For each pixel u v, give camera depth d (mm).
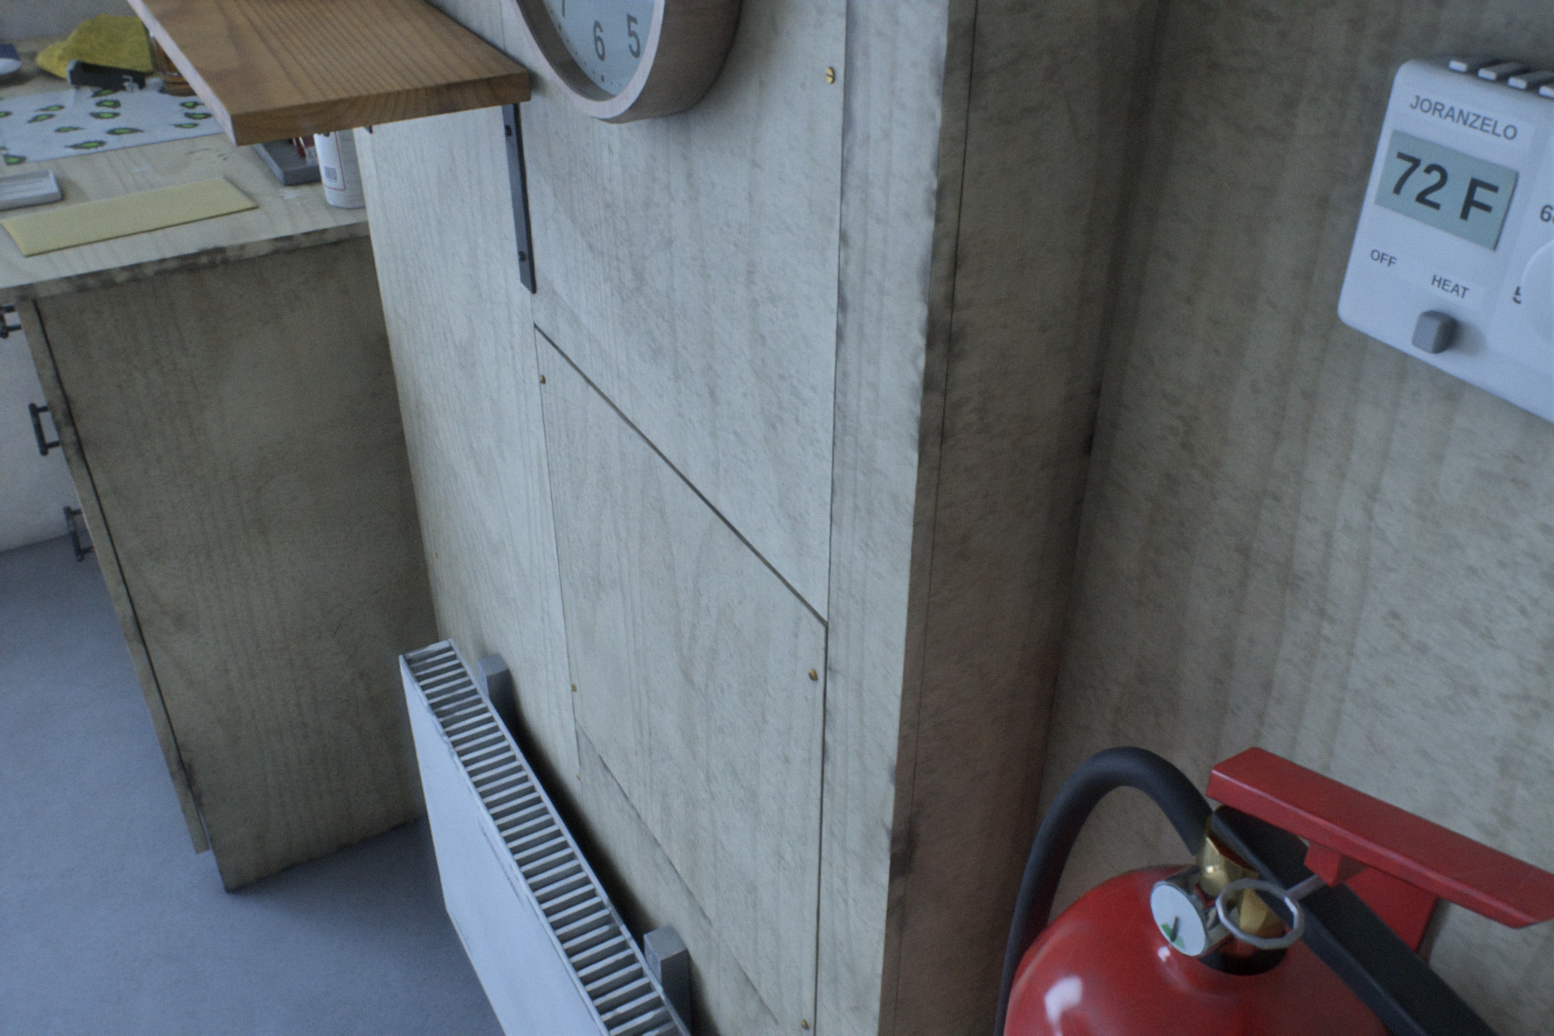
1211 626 603
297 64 860
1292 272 510
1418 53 441
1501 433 453
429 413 1390
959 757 708
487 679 1384
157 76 1942
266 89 816
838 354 621
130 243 1437
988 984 841
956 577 637
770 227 644
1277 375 530
